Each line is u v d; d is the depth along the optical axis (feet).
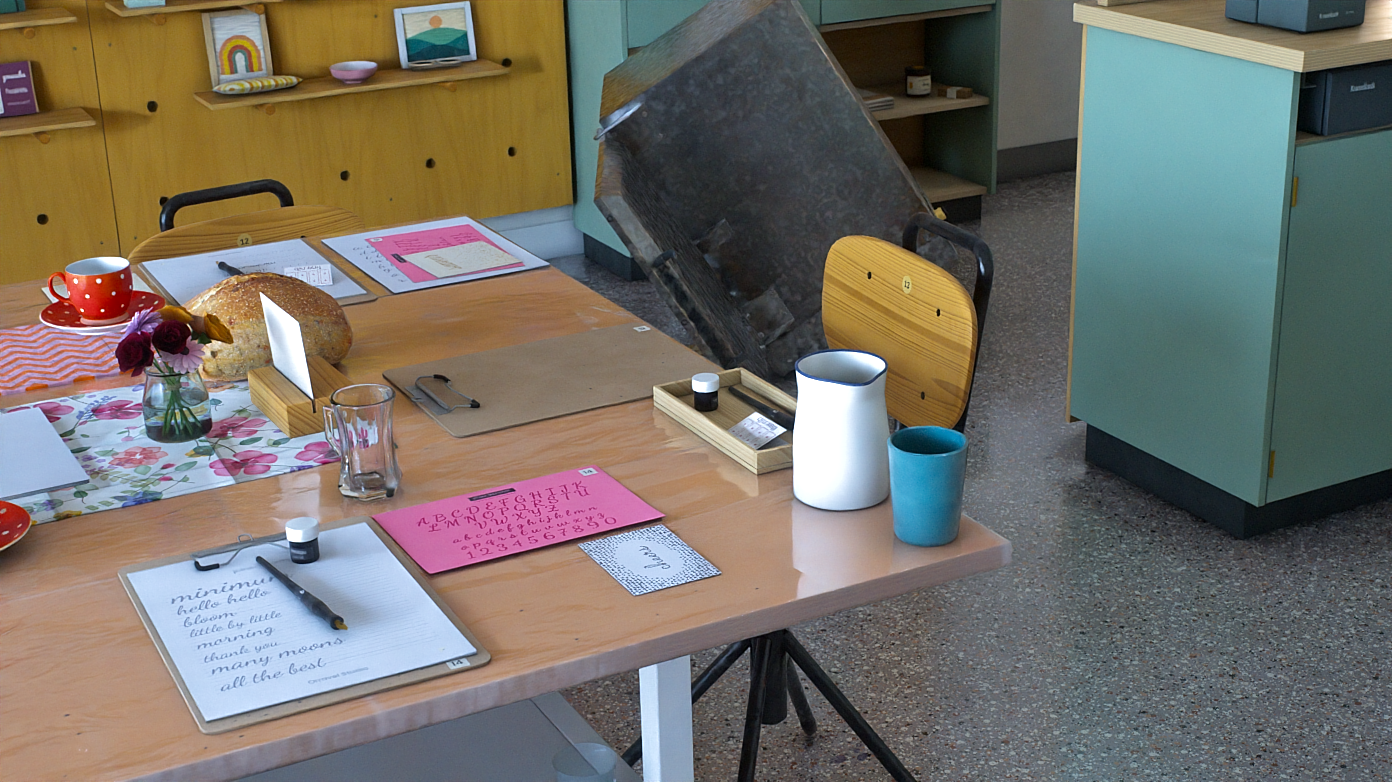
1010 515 12.180
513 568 5.906
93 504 6.429
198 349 6.891
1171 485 12.255
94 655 5.448
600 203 12.120
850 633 10.761
